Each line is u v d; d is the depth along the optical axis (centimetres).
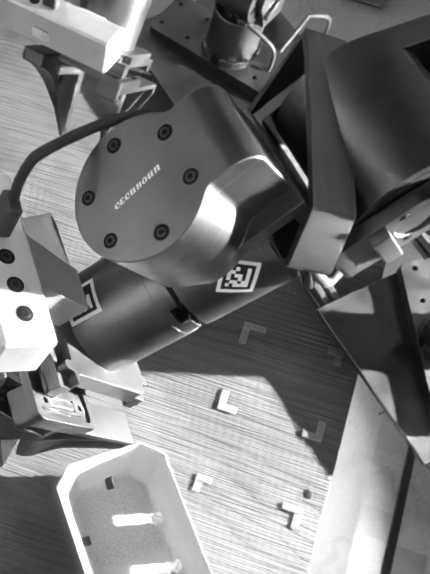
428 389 71.5
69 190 84.2
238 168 24.8
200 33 86.9
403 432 71.0
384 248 29.3
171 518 67.8
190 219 25.3
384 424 142.0
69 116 70.0
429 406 71.4
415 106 27.4
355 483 138.2
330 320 75.2
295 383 75.8
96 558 69.9
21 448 44.1
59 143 26.9
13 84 89.5
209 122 25.0
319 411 74.7
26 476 73.0
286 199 27.6
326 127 28.3
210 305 33.3
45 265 31.8
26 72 90.1
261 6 74.7
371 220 28.6
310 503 71.6
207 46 85.1
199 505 71.7
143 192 26.5
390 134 27.3
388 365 73.4
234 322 78.2
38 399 34.2
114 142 27.2
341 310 75.5
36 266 30.9
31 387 34.2
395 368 73.3
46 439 42.8
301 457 73.1
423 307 74.3
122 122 27.1
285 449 73.5
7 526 71.4
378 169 27.5
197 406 75.1
